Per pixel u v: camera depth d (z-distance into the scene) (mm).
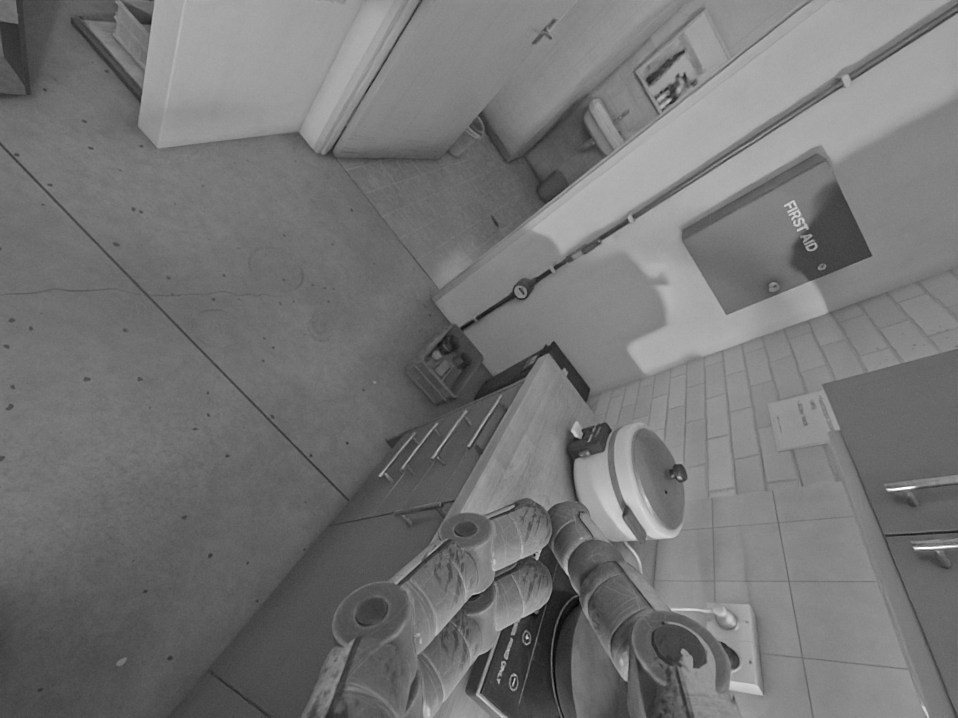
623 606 97
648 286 1636
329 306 1701
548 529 120
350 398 1609
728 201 1360
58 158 1214
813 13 1050
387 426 1681
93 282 1162
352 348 1704
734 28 2812
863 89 1086
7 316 1011
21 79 1184
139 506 1053
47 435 983
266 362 1428
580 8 2734
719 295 1408
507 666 556
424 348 1961
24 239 1089
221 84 1384
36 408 987
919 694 424
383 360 1795
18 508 908
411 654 87
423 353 1864
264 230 1619
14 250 1066
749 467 1107
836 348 1252
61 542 934
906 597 489
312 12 1385
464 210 2748
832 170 1204
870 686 624
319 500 1379
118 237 1249
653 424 1543
